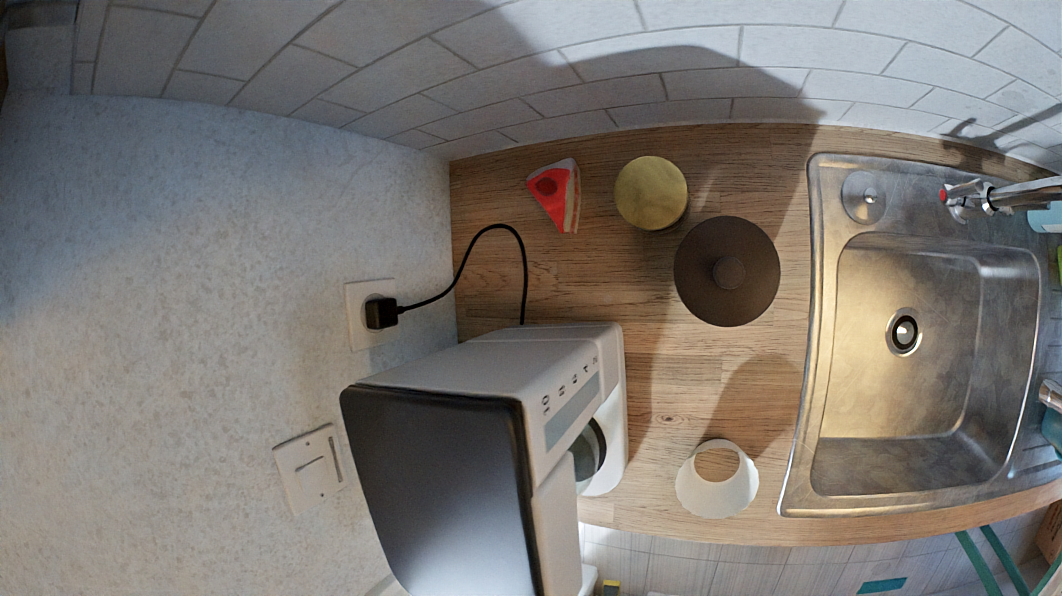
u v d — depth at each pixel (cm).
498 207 55.5
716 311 32.5
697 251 32.5
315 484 35.5
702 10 18.9
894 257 44.1
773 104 32.8
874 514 35.9
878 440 47.9
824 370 38.9
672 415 48.9
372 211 44.6
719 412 46.0
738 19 19.0
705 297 32.8
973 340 36.7
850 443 50.0
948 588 75.4
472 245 57.9
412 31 21.5
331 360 39.7
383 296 46.1
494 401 23.7
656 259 46.9
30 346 9.1
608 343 42.2
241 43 16.6
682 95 34.2
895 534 34.2
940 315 40.4
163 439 20.9
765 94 30.7
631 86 33.0
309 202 35.9
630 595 158.3
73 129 10.5
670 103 36.6
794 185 37.7
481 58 27.0
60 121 8.9
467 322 61.0
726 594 135.9
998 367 29.3
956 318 38.6
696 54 25.3
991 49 7.2
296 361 35.3
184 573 19.3
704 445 44.8
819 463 47.4
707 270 32.3
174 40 12.4
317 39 19.6
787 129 36.7
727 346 44.5
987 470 26.5
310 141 34.8
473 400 24.4
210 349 26.2
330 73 25.0
